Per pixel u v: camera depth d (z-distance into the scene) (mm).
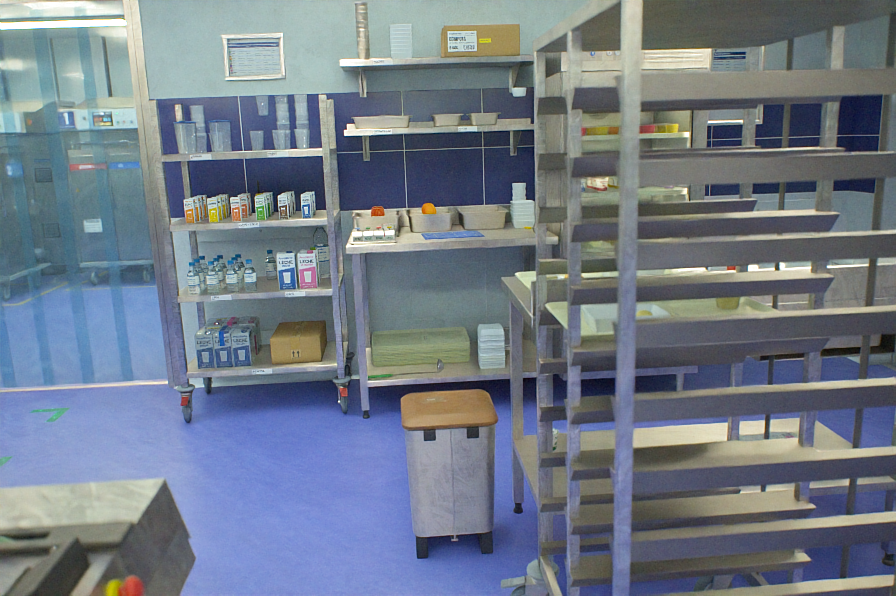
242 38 3988
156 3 3927
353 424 3710
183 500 2972
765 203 4403
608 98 1469
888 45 1346
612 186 3940
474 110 4173
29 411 4046
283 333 3944
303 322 4168
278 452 3404
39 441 3622
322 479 3117
